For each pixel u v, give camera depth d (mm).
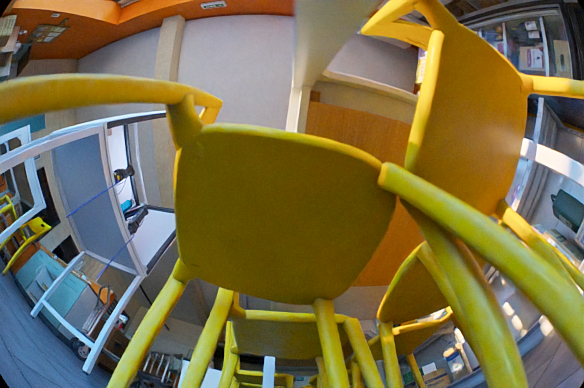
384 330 461
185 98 226
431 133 250
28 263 826
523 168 636
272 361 707
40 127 1329
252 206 303
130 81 124
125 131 1499
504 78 184
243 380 882
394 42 1914
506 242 88
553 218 475
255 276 374
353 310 932
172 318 5298
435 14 158
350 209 307
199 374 236
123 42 1856
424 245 341
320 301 400
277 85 2477
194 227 322
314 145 260
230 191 292
